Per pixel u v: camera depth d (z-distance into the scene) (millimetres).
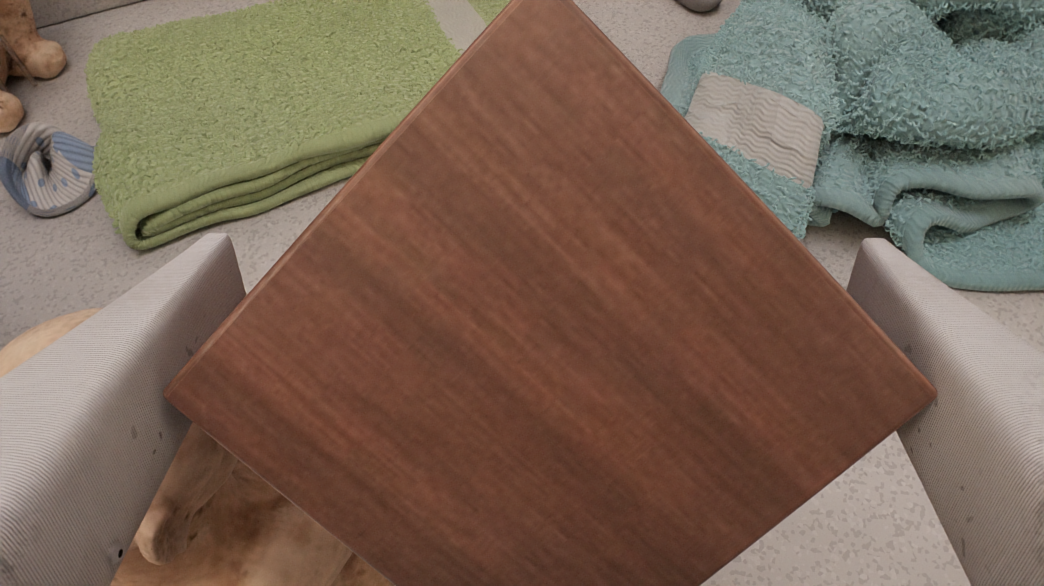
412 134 81
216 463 136
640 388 89
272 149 335
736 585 237
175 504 129
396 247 85
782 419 89
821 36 304
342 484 94
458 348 88
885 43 291
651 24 432
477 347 88
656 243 84
